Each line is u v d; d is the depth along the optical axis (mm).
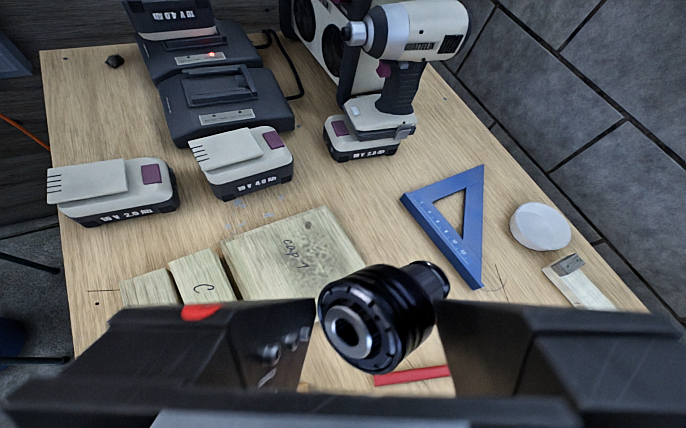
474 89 914
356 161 493
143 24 434
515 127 837
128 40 751
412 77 384
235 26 548
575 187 749
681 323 654
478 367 84
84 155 422
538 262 453
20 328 995
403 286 135
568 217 793
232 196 415
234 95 439
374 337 126
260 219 416
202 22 464
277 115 458
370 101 446
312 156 484
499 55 805
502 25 770
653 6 525
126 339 59
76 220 355
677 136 555
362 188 469
